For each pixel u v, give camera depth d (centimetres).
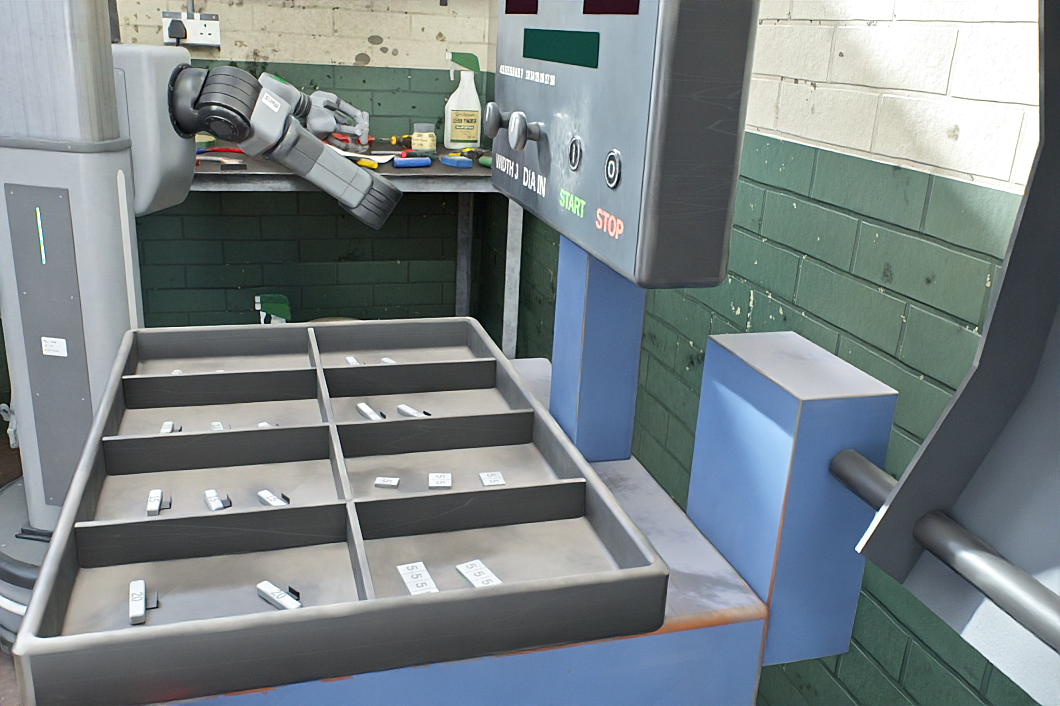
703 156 61.5
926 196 103.0
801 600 69.0
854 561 69.2
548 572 67.9
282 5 263.4
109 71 157.0
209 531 66.9
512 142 83.4
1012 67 90.8
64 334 165.0
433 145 265.1
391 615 56.9
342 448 83.4
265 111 172.7
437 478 80.2
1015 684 93.9
